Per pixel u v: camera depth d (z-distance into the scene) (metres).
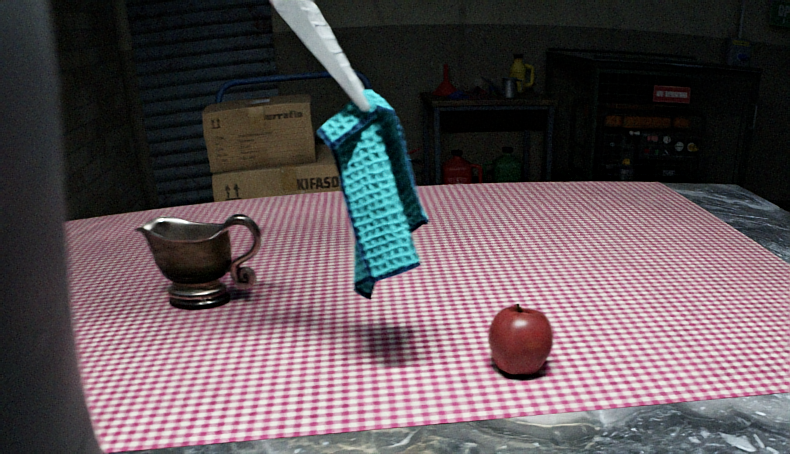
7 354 0.160
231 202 1.227
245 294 0.826
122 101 2.979
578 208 1.149
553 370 0.652
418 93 3.339
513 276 0.864
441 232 1.025
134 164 3.184
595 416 0.584
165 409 0.597
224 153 1.907
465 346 0.696
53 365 0.188
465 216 1.100
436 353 0.683
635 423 0.575
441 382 0.633
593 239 1.000
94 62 2.578
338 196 1.230
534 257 0.926
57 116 0.165
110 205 2.822
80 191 2.464
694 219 1.113
